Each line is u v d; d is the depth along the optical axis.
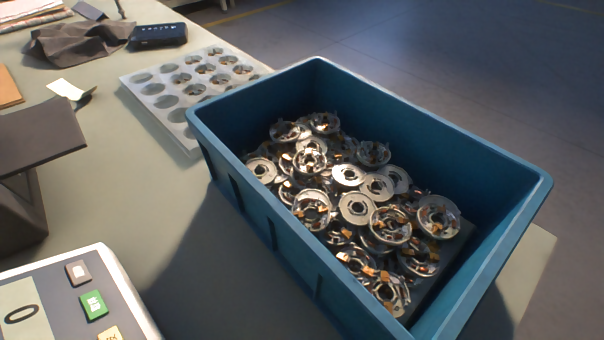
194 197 0.345
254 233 0.312
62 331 0.198
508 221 0.208
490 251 0.183
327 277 0.180
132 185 0.357
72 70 0.555
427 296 0.251
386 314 0.154
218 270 0.283
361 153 0.310
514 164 0.238
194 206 0.336
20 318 0.196
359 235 0.261
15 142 0.301
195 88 0.497
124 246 0.300
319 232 0.264
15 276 0.218
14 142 0.301
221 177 0.324
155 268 0.284
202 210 0.332
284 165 0.318
